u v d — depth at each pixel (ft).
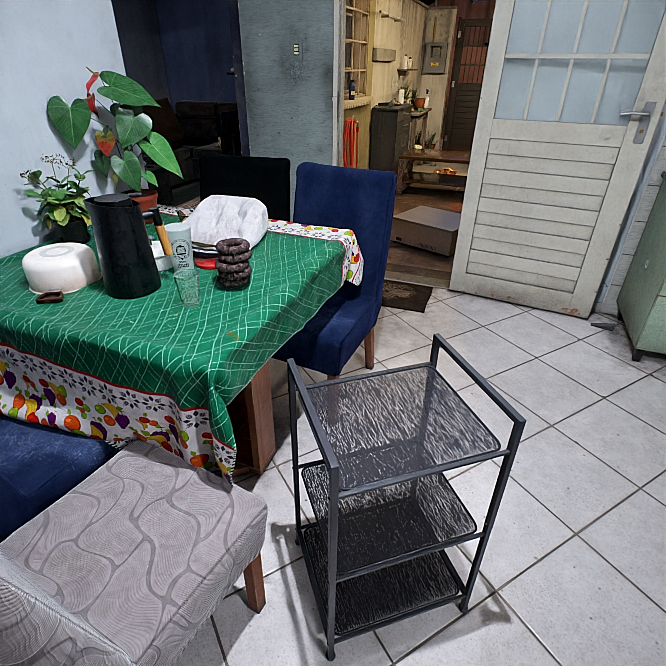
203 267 4.696
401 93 18.266
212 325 3.701
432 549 3.469
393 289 10.120
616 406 6.738
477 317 9.079
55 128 5.271
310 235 5.655
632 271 8.417
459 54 23.259
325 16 8.473
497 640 3.986
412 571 4.268
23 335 3.697
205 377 3.187
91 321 3.742
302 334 5.667
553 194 8.266
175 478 3.634
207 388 3.209
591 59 7.154
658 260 7.260
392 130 17.119
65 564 3.021
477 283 9.684
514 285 9.325
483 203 8.889
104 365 3.545
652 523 5.018
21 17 4.691
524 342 8.274
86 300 4.070
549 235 8.588
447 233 11.518
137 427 3.800
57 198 4.846
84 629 2.113
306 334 5.651
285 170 6.701
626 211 8.250
